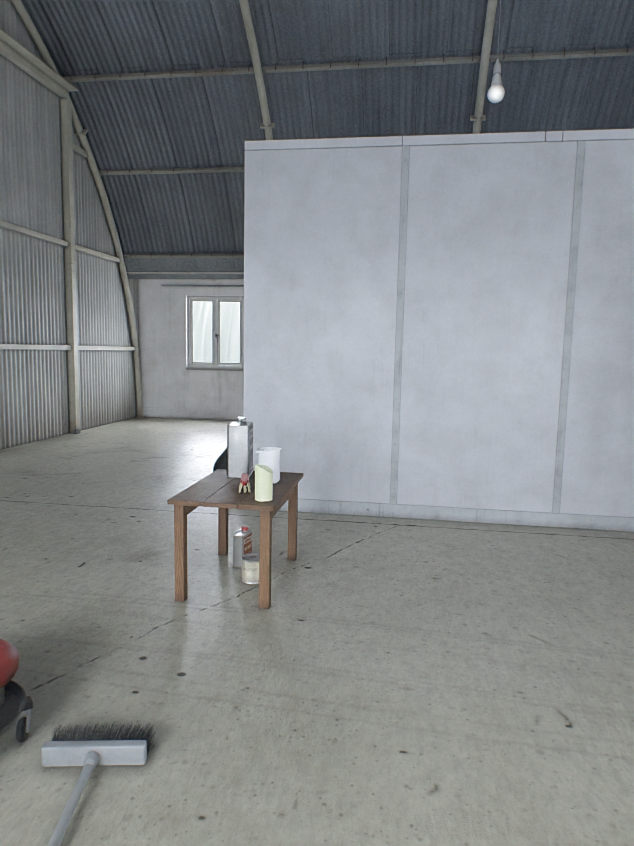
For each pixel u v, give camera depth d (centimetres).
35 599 267.9
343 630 244.1
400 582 296.1
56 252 733.6
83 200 786.4
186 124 752.4
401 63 657.5
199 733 177.1
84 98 740.1
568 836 141.9
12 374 661.0
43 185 702.8
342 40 652.3
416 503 409.2
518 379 389.9
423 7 615.0
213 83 707.8
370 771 162.5
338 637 238.1
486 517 402.8
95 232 819.9
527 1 601.1
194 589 282.5
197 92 718.7
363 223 393.1
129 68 703.3
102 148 791.2
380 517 411.3
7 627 240.9
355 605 268.3
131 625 244.8
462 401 396.8
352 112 715.8
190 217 842.5
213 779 158.3
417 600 275.0
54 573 298.8
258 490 262.0
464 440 399.5
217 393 951.7
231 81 702.6
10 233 646.3
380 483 411.3
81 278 790.1
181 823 143.5
